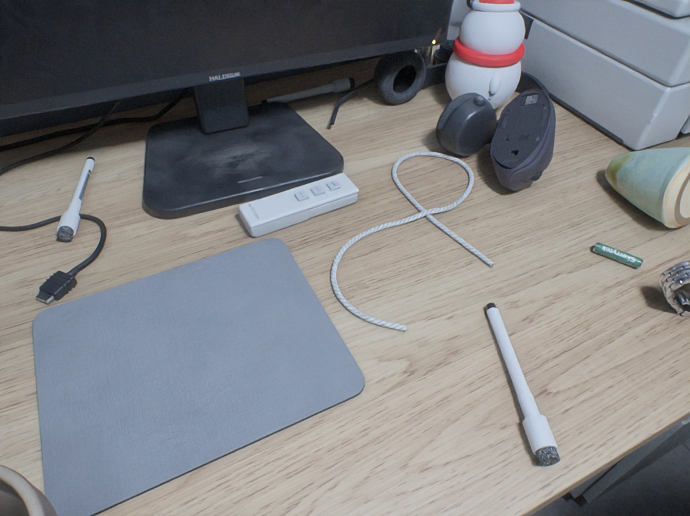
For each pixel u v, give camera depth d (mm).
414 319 421
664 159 476
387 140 616
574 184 556
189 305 424
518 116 536
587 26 604
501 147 530
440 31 564
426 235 495
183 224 502
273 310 421
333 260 469
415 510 314
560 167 579
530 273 460
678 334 413
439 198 536
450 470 332
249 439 342
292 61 520
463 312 427
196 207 506
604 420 358
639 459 803
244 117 595
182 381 373
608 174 536
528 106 534
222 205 517
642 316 426
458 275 457
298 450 341
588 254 478
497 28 569
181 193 515
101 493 316
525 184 531
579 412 363
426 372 385
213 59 486
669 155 475
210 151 570
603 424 356
